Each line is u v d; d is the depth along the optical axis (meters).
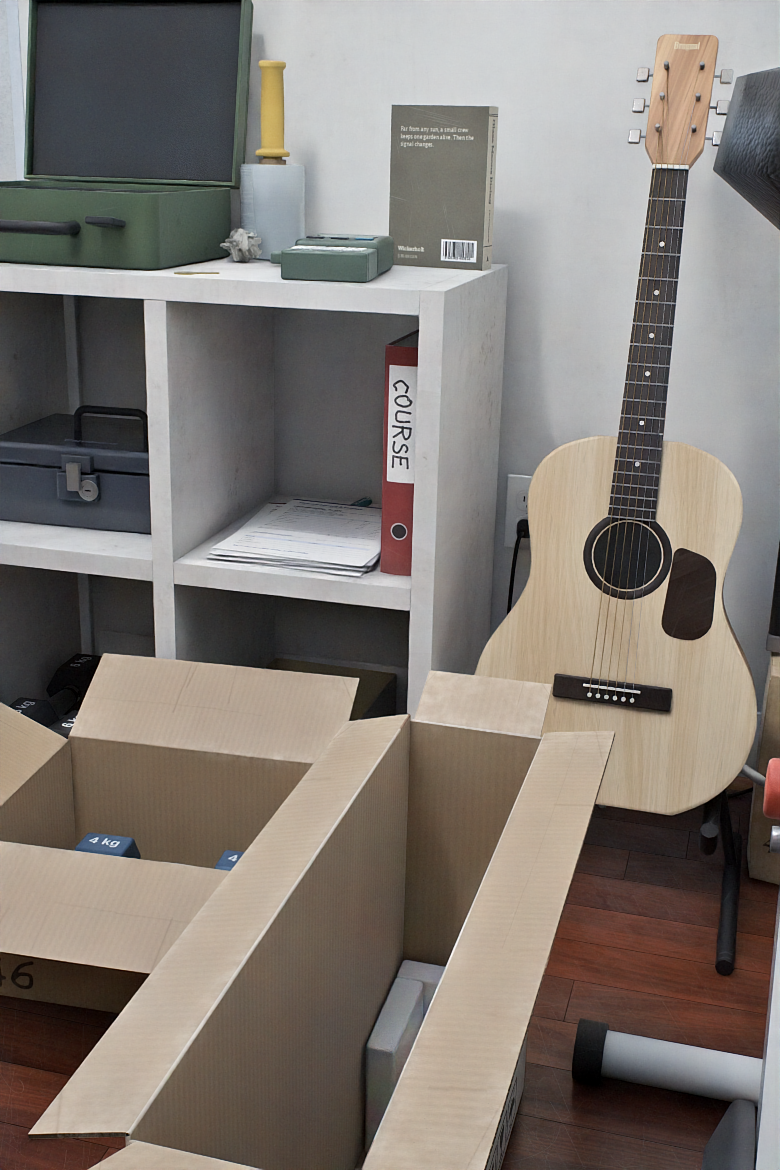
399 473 1.715
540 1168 1.306
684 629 1.702
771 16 1.777
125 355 2.175
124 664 1.814
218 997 0.878
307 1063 1.094
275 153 1.883
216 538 1.898
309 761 1.686
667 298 1.681
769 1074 0.839
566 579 1.738
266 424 2.071
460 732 1.306
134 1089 0.797
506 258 1.965
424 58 1.912
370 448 2.109
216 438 1.885
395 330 2.042
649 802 1.725
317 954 1.089
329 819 1.114
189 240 1.801
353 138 1.972
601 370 1.976
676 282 1.677
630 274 1.924
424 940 1.389
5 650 2.087
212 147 1.936
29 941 1.371
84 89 1.979
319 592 1.743
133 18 1.944
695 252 1.891
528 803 1.141
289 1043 1.039
